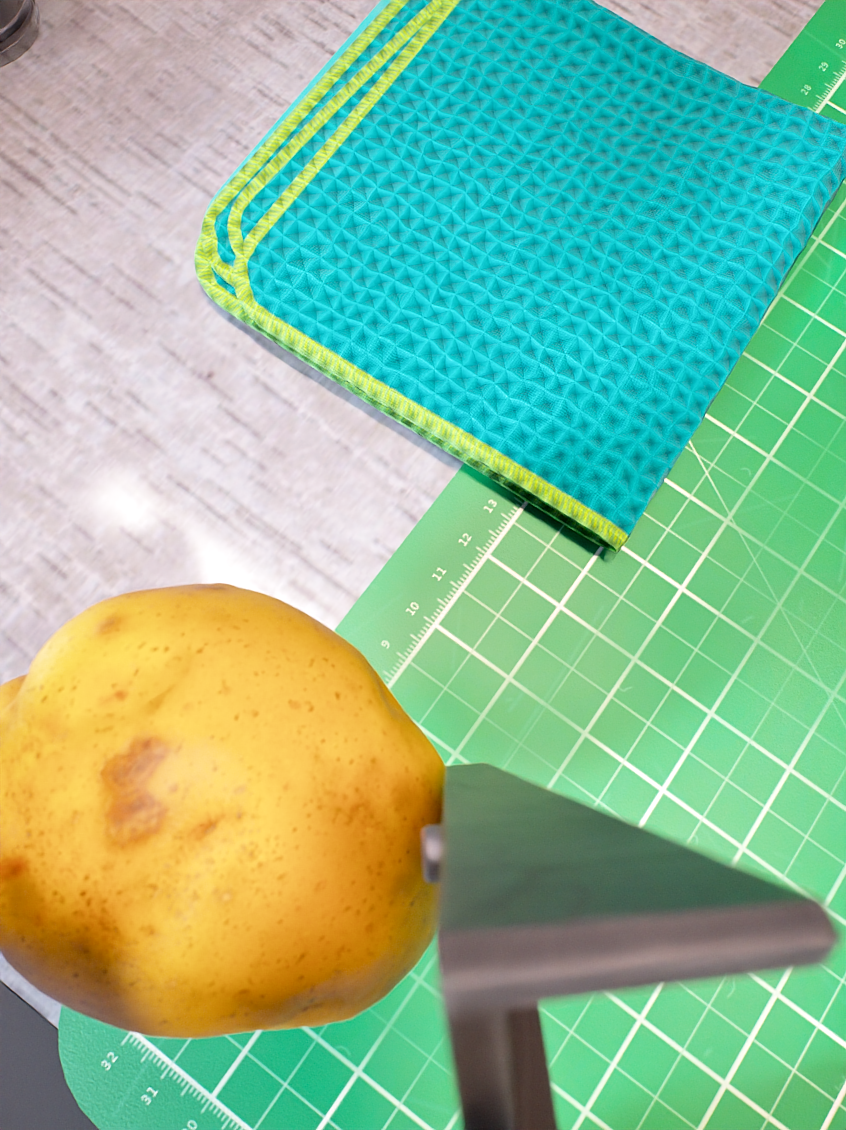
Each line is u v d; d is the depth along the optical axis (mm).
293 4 281
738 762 219
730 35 285
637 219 242
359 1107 196
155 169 263
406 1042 199
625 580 231
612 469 221
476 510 235
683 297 235
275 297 234
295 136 250
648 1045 201
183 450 239
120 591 228
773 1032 203
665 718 222
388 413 236
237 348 248
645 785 217
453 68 256
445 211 243
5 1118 194
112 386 243
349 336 232
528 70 257
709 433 243
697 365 229
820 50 282
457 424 226
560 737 219
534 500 228
